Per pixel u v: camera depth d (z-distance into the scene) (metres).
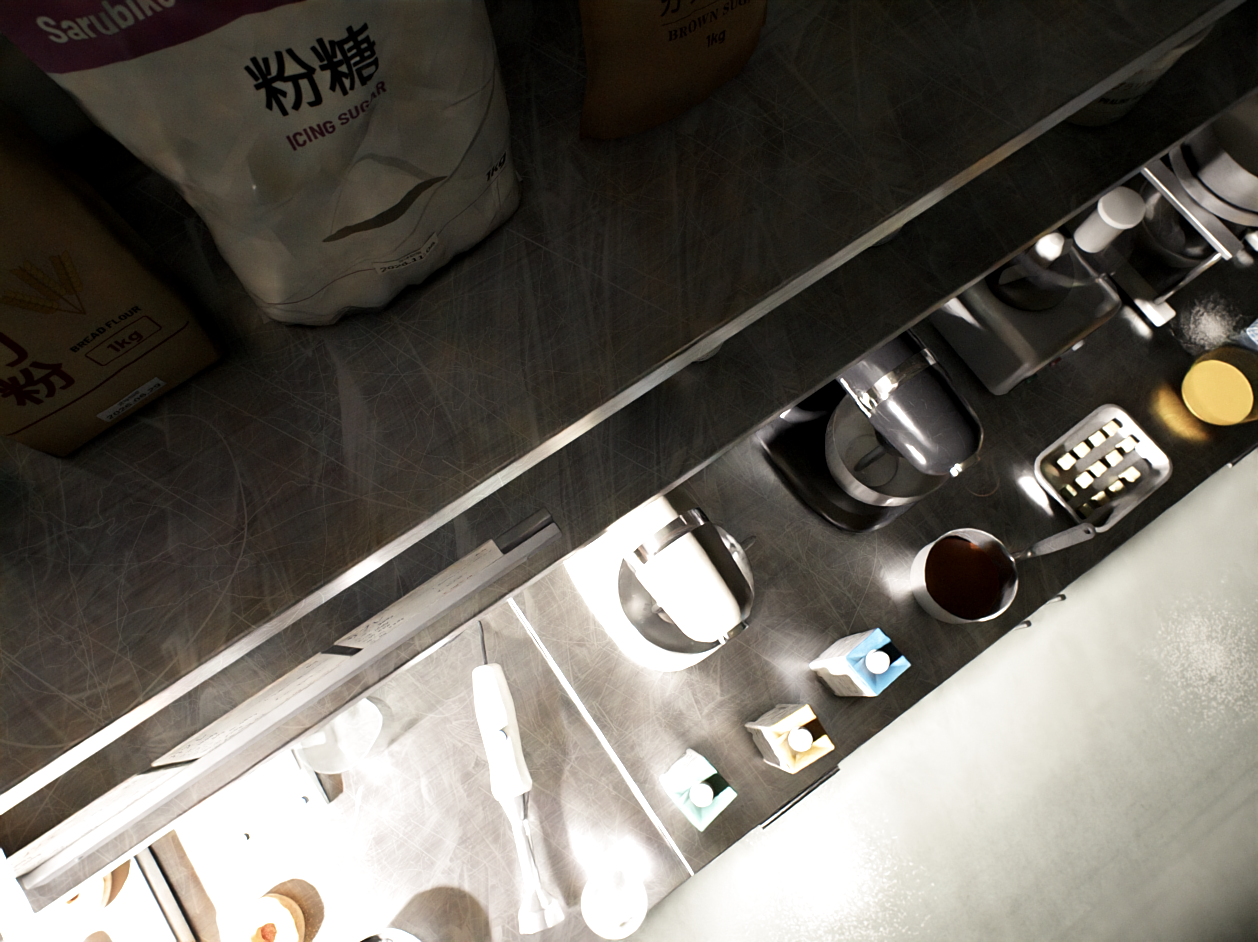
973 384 1.476
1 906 1.196
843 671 1.177
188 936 1.217
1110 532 1.410
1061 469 1.436
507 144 0.422
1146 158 0.890
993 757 2.127
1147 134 0.897
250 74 0.300
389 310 0.474
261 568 0.435
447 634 0.753
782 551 1.395
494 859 1.268
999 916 2.032
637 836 1.278
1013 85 0.518
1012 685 2.173
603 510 0.784
